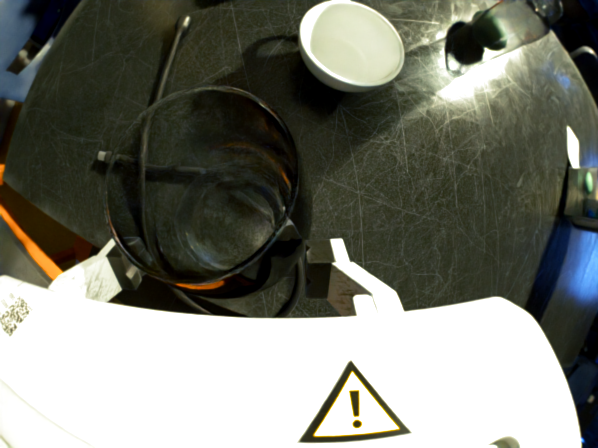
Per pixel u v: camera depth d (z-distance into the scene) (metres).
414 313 0.054
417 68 0.254
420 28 0.248
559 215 0.320
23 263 0.221
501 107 0.275
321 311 0.273
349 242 0.268
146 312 0.053
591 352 2.116
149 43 0.214
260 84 0.238
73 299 0.052
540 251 0.318
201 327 0.050
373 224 0.269
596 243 0.376
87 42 0.198
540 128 0.291
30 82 0.346
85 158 0.221
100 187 0.228
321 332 0.050
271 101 0.241
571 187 0.296
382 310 0.065
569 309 0.376
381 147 0.260
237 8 0.221
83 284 0.075
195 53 0.224
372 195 0.265
